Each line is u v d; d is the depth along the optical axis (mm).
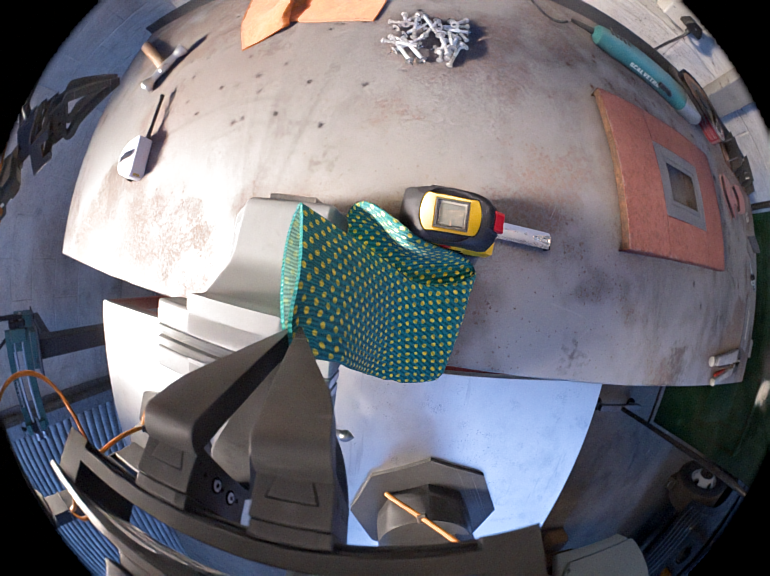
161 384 371
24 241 340
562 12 243
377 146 276
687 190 245
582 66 251
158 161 294
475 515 337
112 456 229
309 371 88
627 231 241
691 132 233
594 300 267
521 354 274
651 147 228
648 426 750
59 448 432
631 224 237
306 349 104
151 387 374
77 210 316
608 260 264
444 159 272
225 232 289
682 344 256
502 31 258
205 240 291
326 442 57
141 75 296
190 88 288
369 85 273
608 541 685
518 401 337
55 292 653
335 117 277
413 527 268
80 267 852
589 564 559
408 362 269
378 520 322
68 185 613
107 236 306
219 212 289
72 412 144
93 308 992
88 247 312
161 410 55
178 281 296
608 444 1100
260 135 283
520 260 271
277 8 250
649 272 259
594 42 234
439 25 250
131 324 372
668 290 257
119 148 301
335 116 277
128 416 386
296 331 123
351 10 265
